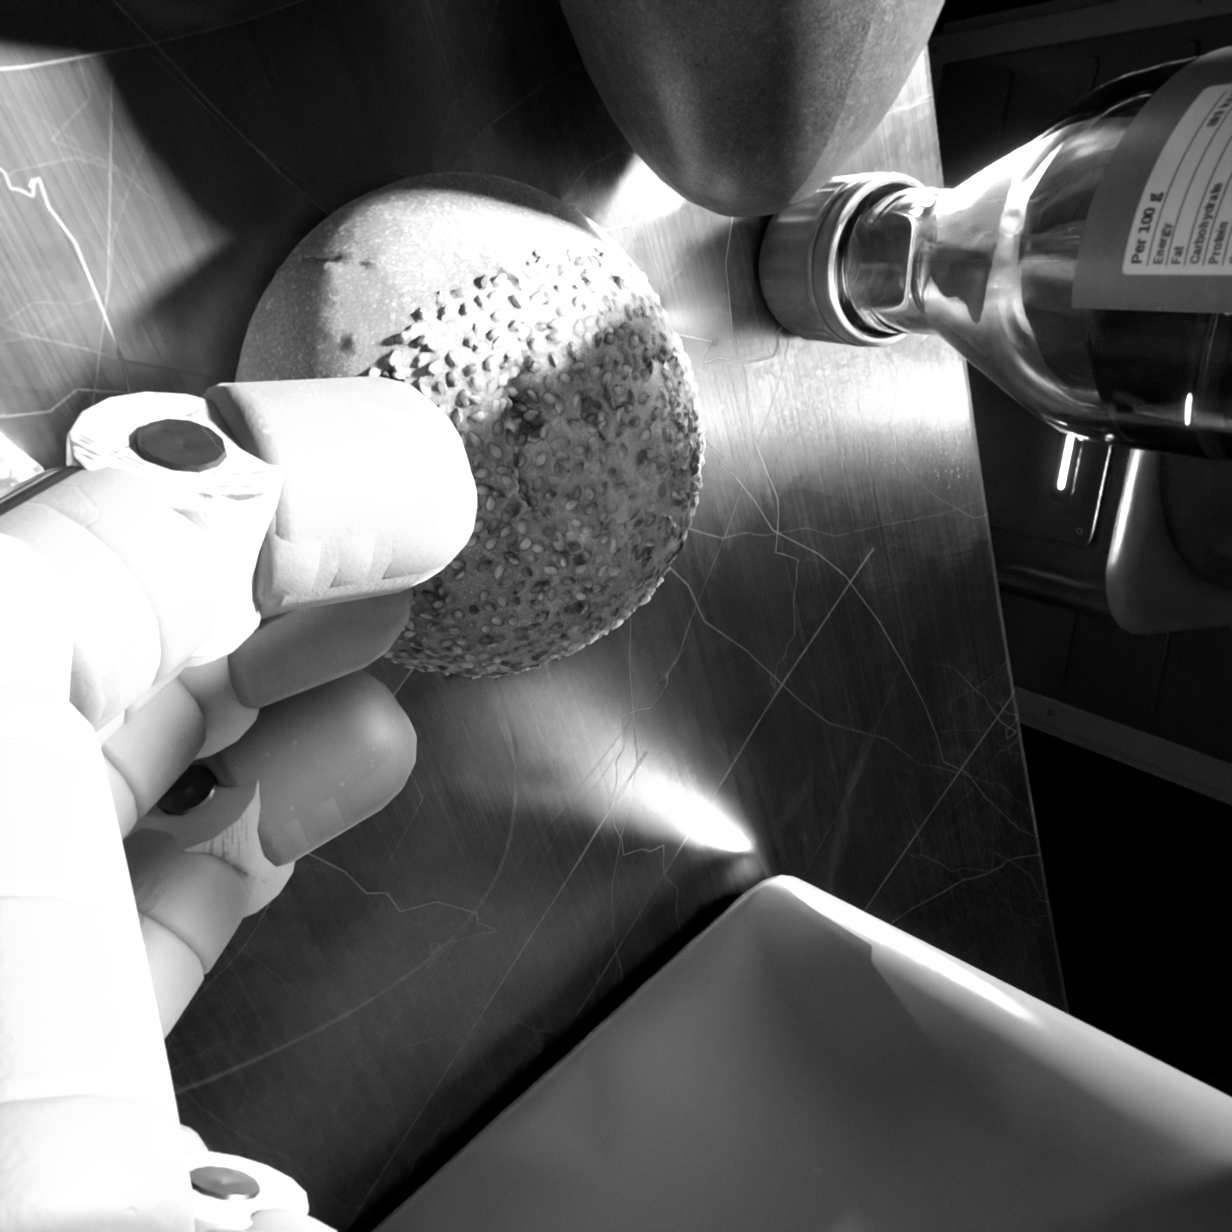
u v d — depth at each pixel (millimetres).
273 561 98
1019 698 1064
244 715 148
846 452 253
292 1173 227
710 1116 222
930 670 284
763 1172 209
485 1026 241
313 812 155
